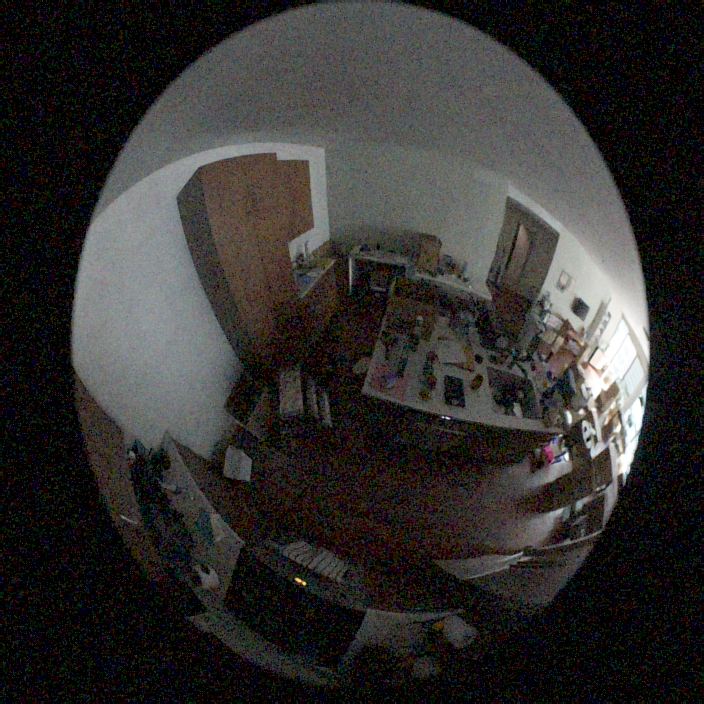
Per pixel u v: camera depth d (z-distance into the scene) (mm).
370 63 221
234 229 846
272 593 294
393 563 927
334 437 1687
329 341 2715
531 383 1089
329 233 3313
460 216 2255
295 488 1411
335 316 3099
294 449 1682
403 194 2400
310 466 1578
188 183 447
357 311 3184
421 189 2235
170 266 703
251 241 1033
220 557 334
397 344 1384
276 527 1011
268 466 1521
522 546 559
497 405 1243
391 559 958
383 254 2985
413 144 1688
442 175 1940
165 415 759
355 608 308
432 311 1224
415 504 1311
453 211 2256
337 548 1045
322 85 391
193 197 521
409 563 907
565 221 977
